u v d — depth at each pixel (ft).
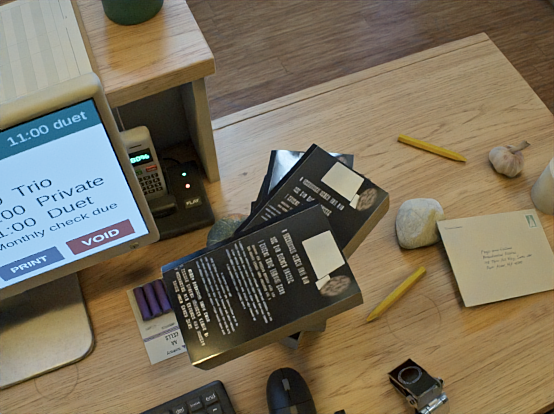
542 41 6.890
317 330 2.442
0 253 2.026
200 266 1.845
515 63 6.703
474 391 2.457
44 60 2.233
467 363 2.520
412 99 3.269
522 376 2.479
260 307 1.746
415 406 2.326
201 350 1.735
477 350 2.548
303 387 2.411
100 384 2.516
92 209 2.038
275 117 3.224
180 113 2.967
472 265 2.638
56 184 1.839
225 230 2.158
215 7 7.266
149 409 2.401
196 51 2.244
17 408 2.462
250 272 1.797
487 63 3.402
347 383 2.497
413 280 2.683
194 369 2.545
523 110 3.219
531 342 2.554
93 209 2.041
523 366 2.501
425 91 3.297
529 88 3.301
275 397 2.385
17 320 2.626
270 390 2.417
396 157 3.074
